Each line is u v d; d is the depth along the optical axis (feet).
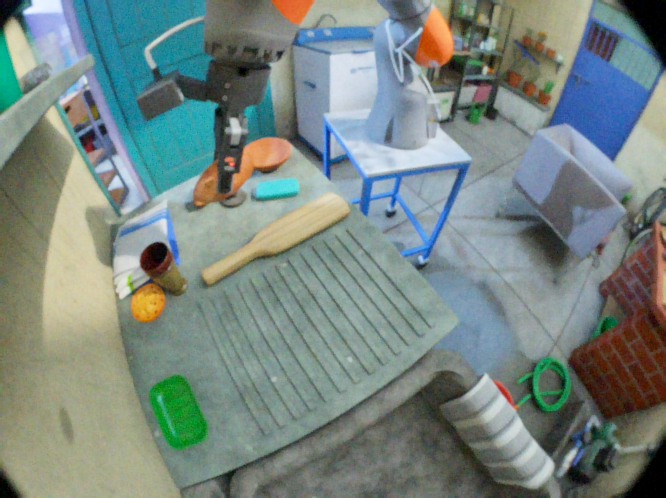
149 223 1.870
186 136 5.022
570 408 2.660
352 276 1.699
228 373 1.350
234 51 0.680
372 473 1.481
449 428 1.574
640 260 2.820
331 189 2.172
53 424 0.479
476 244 4.915
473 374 1.306
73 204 1.375
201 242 1.876
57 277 0.949
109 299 1.504
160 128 4.534
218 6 0.547
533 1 4.838
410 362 1.383
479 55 7.909
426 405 1.762
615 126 5.064
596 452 1.605
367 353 1.425
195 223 1.986
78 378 0.782
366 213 2.935
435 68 7.305
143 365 1.329
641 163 4.433
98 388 0.894
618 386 2.194
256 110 5.448
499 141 7.497
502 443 1.025
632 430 1.567
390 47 1.853
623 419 1.941
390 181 5.943
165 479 0.895
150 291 1.601
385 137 2.730
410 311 1.564
